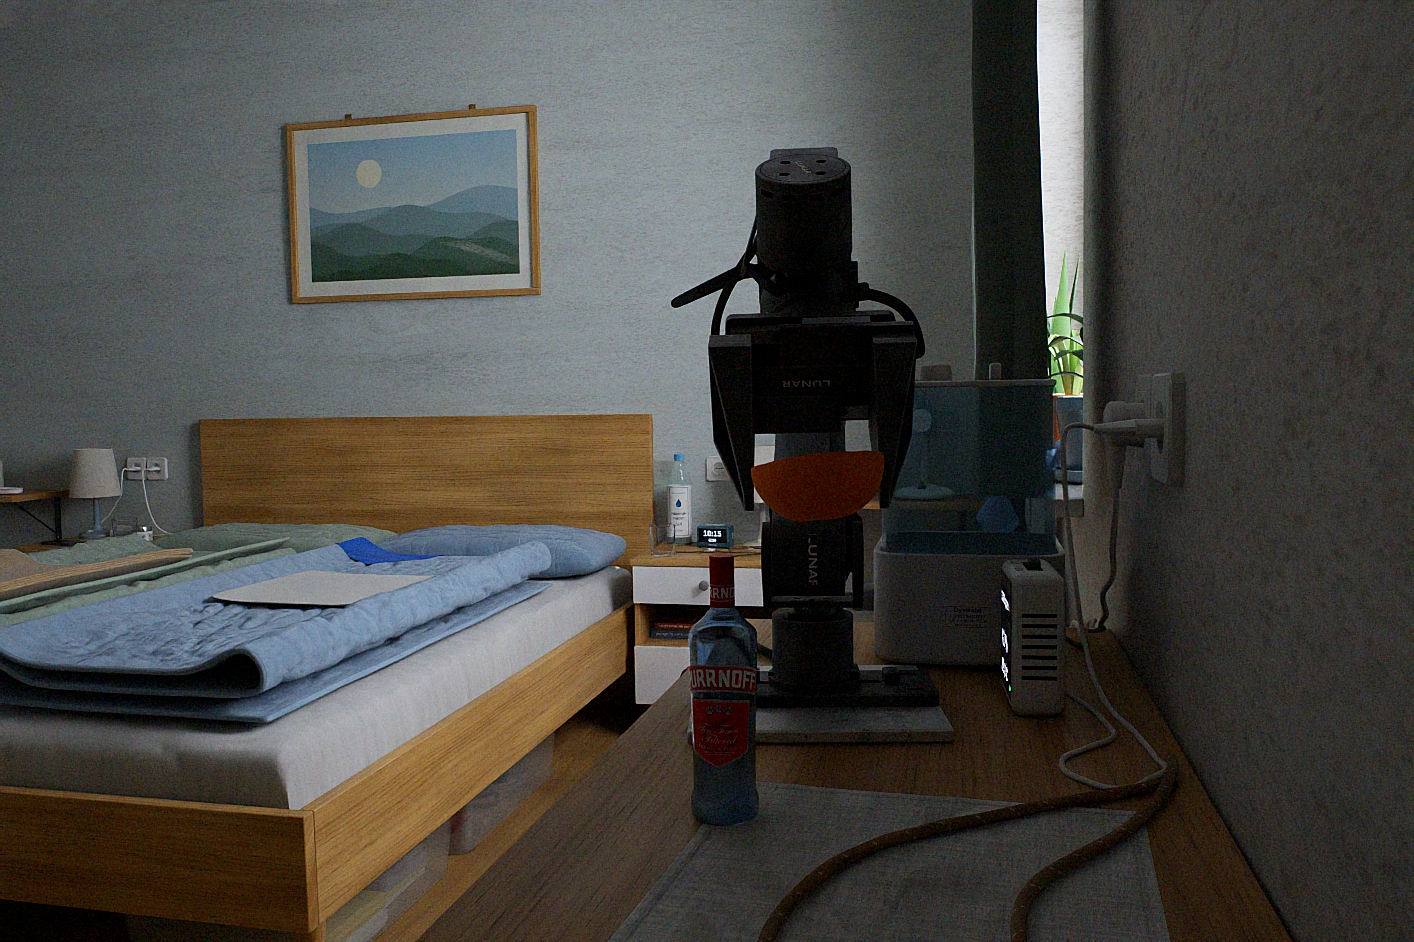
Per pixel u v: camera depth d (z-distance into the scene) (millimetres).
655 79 3632
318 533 3579
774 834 639
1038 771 740
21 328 4221
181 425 4098
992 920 531
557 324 3760
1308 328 501
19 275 4207
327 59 3875
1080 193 2622
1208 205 710
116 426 4159
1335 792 462
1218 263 682
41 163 4154
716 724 647
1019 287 1191
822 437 944
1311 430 497
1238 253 631
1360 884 431
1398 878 392
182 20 3987
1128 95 1063
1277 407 552
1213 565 698
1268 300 568
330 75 3877
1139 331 1003
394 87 3829
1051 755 772
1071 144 2619
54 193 4150
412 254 3846
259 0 3916
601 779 739
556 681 2833
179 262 4054
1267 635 570
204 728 1920
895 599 1011
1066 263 2419
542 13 3699
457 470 3825
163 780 1849
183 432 4098
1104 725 834
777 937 519
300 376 3980
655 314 3686
